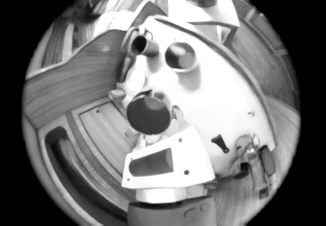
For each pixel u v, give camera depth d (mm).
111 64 341
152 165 80
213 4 127
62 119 225
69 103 252
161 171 75
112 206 265
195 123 336
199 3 158
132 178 96
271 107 265
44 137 106
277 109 196
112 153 316
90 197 213
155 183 73
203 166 59
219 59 206
